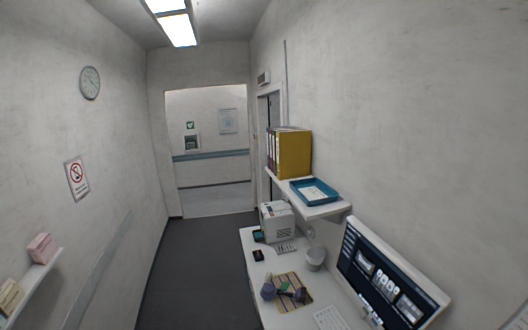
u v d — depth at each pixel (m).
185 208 3.540
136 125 2.126
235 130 4.395
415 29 0.335
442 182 0.350
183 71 2.555
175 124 4.031
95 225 1.057
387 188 0.573
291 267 1.069
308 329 0.634
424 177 0.414
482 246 0.200
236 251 2.380
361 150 0.705
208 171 4.516
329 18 0.722
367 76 0.598
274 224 1.251
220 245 2.501
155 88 2.512
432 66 0.325
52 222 0.602
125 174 1.743
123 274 1.248
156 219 2.487
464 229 0.265
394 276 0.432
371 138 0.638
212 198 3.974
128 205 1.710
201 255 2.279
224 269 2.048
